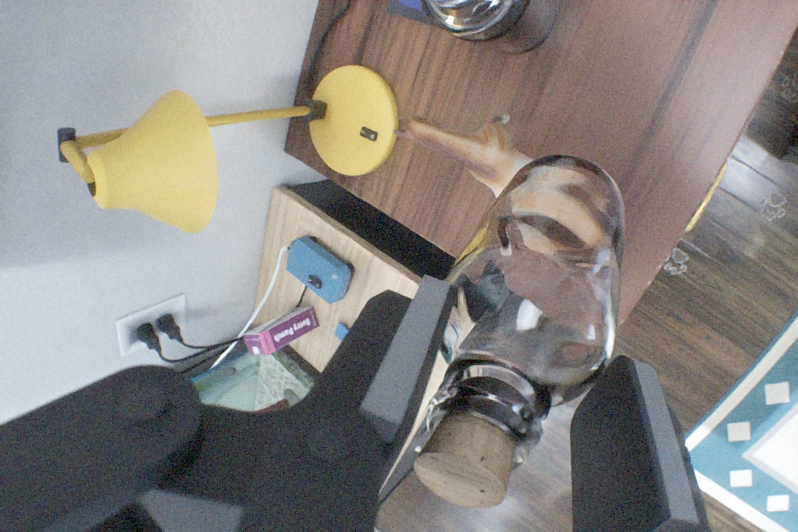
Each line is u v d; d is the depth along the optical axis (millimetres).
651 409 62
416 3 436
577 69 384
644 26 334
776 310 890
